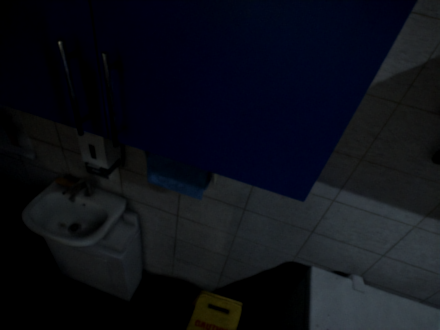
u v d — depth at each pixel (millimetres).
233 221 1199
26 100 616
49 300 1620
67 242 1101
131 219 1376
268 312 1645
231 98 467
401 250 1021
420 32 599
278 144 497
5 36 522
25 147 1296
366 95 715
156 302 1718
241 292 1585
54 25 477
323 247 1136
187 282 1705
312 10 355
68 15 457
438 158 739
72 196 1181
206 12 393
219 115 495
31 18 481
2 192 1574
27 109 634
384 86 689
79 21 458
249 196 1074
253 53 410
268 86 435
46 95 588
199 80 463
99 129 607
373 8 335
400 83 674
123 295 1649
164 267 1667
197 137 541
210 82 460
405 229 953
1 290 1615
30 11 473
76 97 527
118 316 1619
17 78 582
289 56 398
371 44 359
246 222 1178
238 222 1194
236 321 1231
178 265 1599
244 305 1678
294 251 1208
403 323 995
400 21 335
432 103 680
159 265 1670
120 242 1311
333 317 969
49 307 1592
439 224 899
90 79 528
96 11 439
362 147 809
